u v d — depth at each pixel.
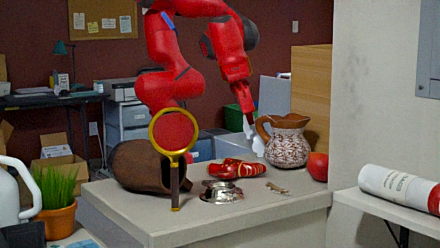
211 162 1.678
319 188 1.435
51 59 4.546
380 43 1.234
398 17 1.186
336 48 1.346
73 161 4.410
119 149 1.396
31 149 4.578
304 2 5.888
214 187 1.394
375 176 1.165
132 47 4.913
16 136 4.495
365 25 1.263
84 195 1.468
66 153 4.536
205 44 1.676
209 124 5.489
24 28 4.391
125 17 4.808
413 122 1.186
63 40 4.573
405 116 1.201
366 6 1.255
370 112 1.281
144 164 1.331
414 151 1.192
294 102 1.756
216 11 1.831
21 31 4.382
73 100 4.040
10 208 1.251
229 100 5.572
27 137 4.544
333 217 1.423
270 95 3.684
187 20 5.166
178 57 1.987
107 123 4.903
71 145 4.580
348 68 1.321
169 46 1.985
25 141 4.540
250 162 1.525
